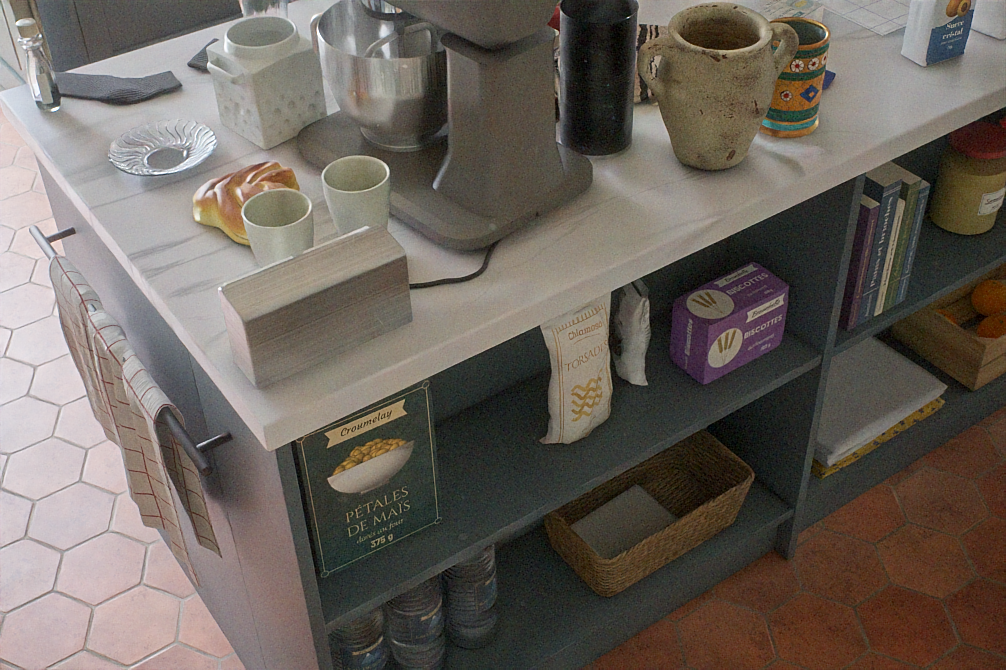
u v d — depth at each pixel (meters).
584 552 2.043
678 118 1.607
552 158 1.558
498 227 1.531
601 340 1.777
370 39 1.718
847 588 2.265
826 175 1.674
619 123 1.672
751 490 2.266
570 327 1.741
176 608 2.278
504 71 1.430
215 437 1.545
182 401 1.727
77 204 1.702
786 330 2.048
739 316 1.906
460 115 1.497
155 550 2.385
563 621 2.057
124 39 3.559
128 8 3.518
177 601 2.290
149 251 1.568
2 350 2.855
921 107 1.778
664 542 2.076
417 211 1.556
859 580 2.278
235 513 1.721
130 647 2.215
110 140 1.779
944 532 2.358
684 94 1.578
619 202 1.619
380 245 1.385
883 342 2.476
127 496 2.495
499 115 1.462
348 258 1.369
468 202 1.545
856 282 1.977
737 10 1.618
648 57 1.572
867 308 2.040
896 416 2.318
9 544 2.408
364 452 1.588
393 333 1.430
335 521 1.631
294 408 1.339
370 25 1.709
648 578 2.120
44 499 2.496
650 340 2.039
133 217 1.628
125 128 1.803
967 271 2.153
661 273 2.038
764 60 1.567
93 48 3.512
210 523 1.733
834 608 2.232
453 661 2.004
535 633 2.041
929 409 2.382
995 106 1.830
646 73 1.586
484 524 1.748
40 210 3.291
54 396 2.730
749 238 2.040
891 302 2.075
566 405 1.806
